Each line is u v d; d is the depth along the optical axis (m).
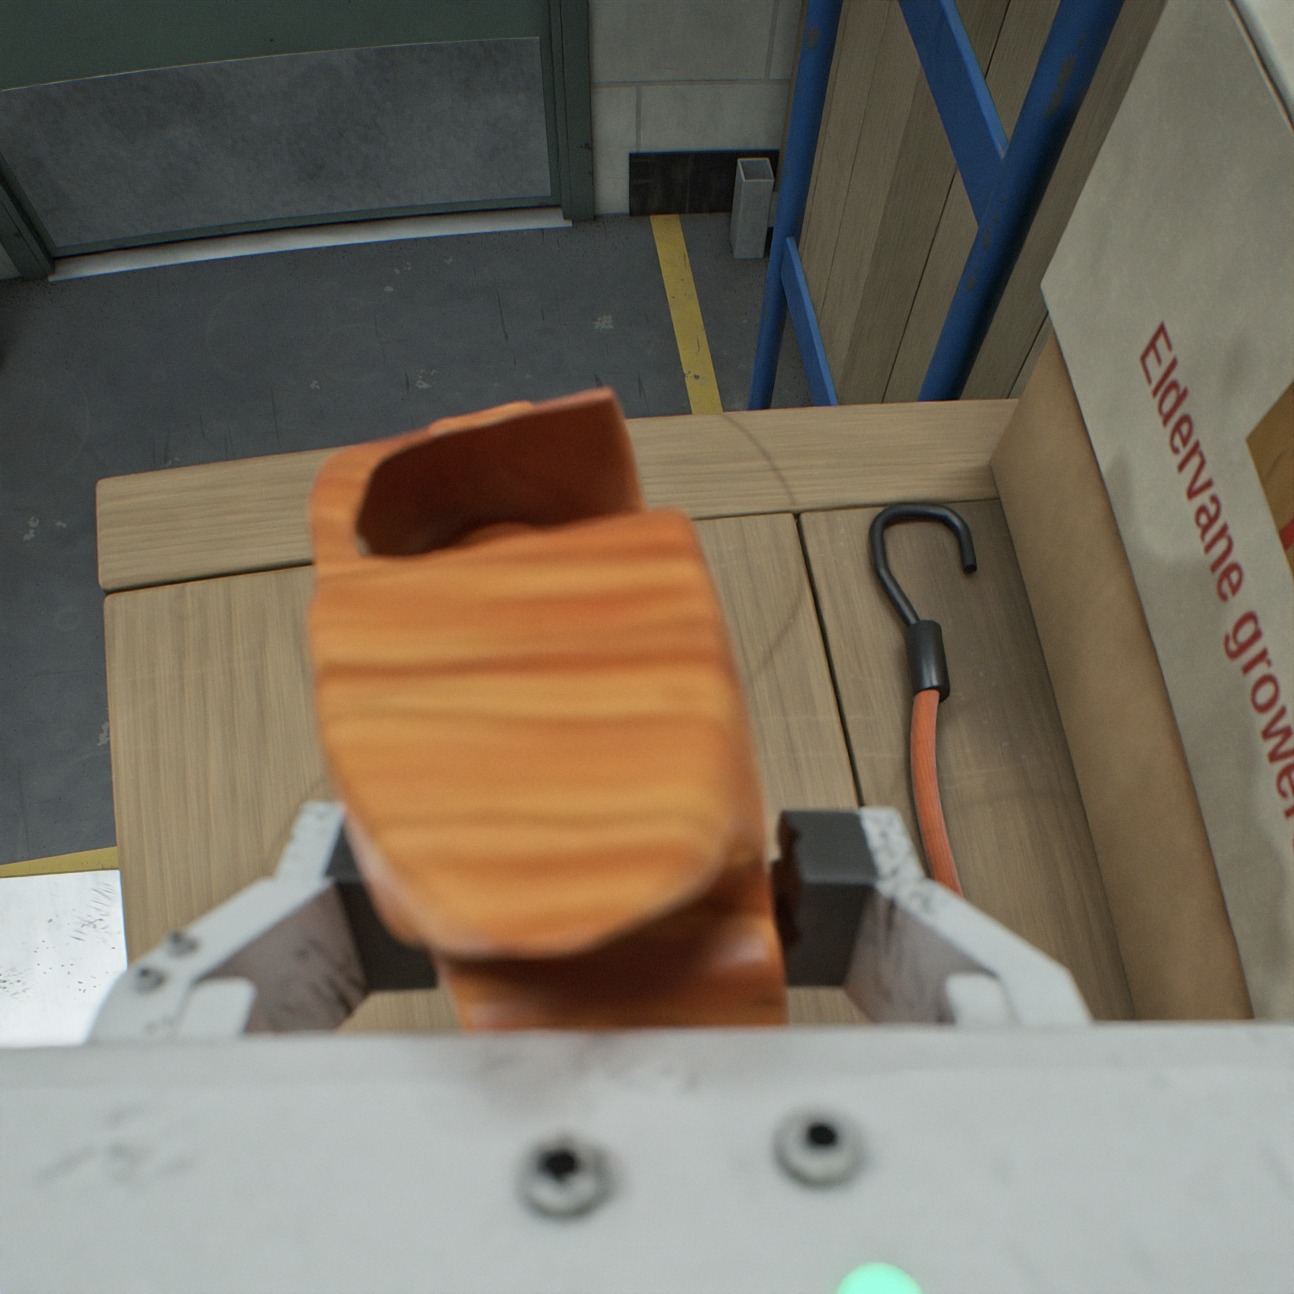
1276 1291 0.059
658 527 0.073
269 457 0.312
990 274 0.427
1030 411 0.305
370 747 0.058
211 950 0.083
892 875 0.101
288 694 0.301
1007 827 0.320
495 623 0.068
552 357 1.337
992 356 0.864
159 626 0.299
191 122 1.132
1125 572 0.273
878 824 0.107
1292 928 0.224
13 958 0.366
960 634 0.329
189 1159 0.059
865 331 1.150
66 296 1.273
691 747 0.055
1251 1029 0.077
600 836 0.051
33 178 1.148
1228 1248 0.061
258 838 0.293
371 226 1.336
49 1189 0.056
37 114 1.070
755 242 1.373
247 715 0.298
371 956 0.102
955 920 0.095
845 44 1.021
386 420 1.294
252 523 0.308
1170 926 0.285
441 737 0.058
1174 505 0.236
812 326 0.695
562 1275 0.056
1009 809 0.321
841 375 1.270
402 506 0.106
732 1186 0.061
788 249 0.707
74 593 1.210
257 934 0.085
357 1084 0.064
